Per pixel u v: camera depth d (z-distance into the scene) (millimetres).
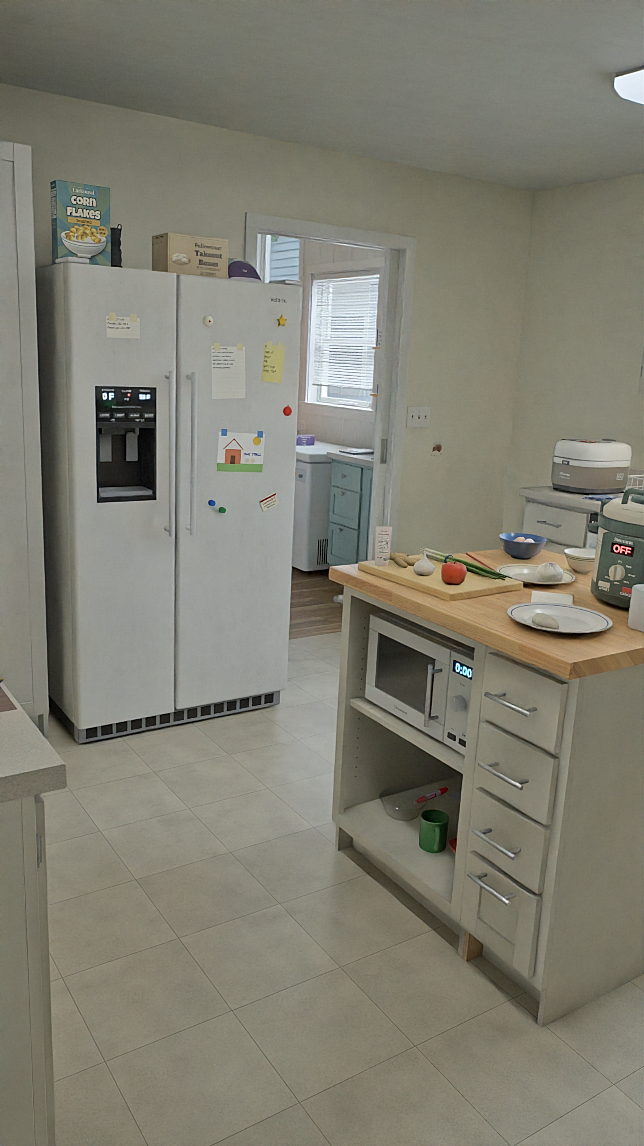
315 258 6822
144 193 3765
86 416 3060
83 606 3211
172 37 2790
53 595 3432
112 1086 1839
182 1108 1794
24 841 1252
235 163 3954
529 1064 1952
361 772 2737
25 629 3297
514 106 3346
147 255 3832
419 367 4775
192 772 3225
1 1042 1305
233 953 2264
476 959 2288
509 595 2305
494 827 2078
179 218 3872
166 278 3104
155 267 3449
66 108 3522
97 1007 2056
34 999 1319
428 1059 1952
